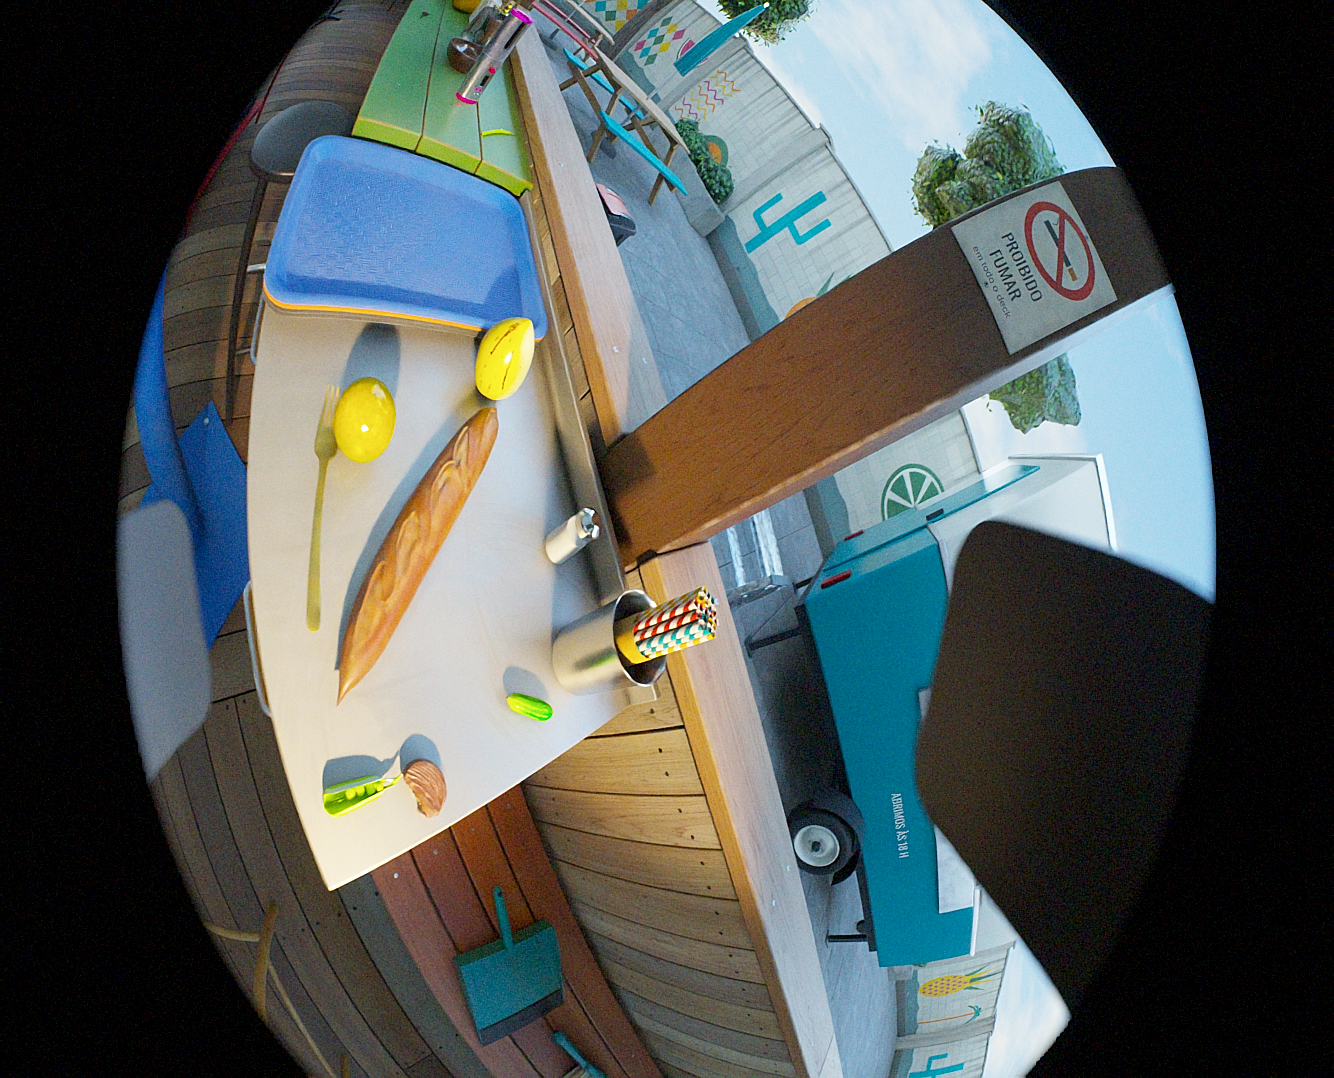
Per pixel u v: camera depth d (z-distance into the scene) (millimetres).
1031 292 206
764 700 2797
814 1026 479
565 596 482
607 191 1930
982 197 3410
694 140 5161
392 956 619
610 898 693
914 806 2017
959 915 1792
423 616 325
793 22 3867
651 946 641
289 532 226
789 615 3689
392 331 350
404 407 352
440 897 533
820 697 2495
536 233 544
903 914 2084
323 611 242
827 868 2247
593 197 645
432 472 342
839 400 348
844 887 3331
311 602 232
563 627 456
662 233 4061
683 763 527
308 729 204
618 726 598
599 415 521
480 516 409
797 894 552
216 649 478
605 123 2635
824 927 2717
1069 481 1264
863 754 2209
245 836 400
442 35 419
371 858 212
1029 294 208
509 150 537
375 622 261
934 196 4624
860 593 2117
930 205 4774
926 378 293
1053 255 178
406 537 302
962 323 261
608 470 532
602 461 537
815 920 2605
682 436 458
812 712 3589
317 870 555
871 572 2075
